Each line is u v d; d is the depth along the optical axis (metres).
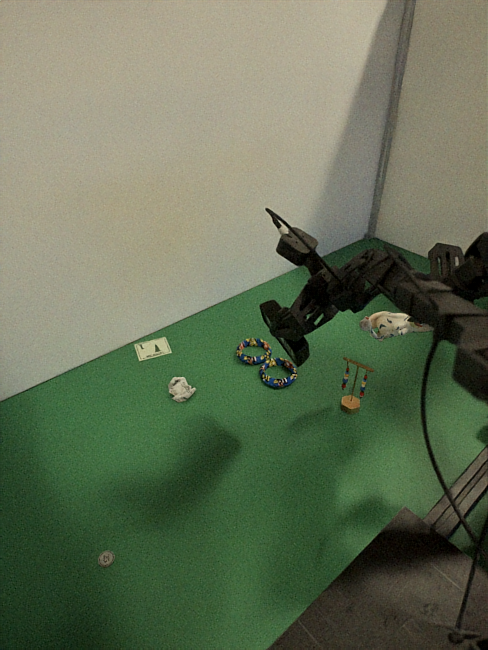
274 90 0.983
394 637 0.495
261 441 0.802
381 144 1.347
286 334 0.660
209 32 0.818
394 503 0.697
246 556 0.629
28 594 0.584
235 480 0.734
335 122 1.164
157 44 0.766
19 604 0.573
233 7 0.826
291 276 1.308
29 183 0.734
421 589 0.546
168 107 0.836
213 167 0.971
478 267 0.541
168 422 0.840
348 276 0.584
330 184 1.272
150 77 0.785
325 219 1.334
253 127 0.992
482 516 0.675
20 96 0.665
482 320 0.357
